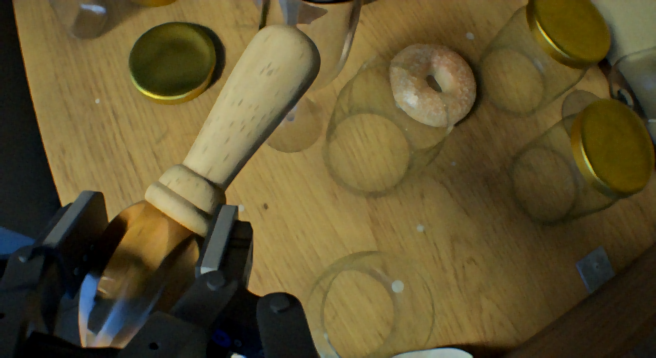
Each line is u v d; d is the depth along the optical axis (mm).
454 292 419
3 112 859
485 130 466
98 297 153
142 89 413
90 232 160
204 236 169
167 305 161
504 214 446
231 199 412
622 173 342
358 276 411
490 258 432
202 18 455
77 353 105
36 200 1008
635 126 357
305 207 420
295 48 176
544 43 370
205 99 433
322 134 440
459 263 427
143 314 159
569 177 468
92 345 158
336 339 394
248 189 417
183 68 425
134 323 158
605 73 521
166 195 162
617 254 454
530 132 474
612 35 487
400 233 426
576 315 400
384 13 486
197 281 131
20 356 97
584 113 350
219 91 437
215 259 142
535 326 421
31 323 111
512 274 431
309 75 182
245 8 464
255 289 395
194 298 126
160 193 163
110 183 400
